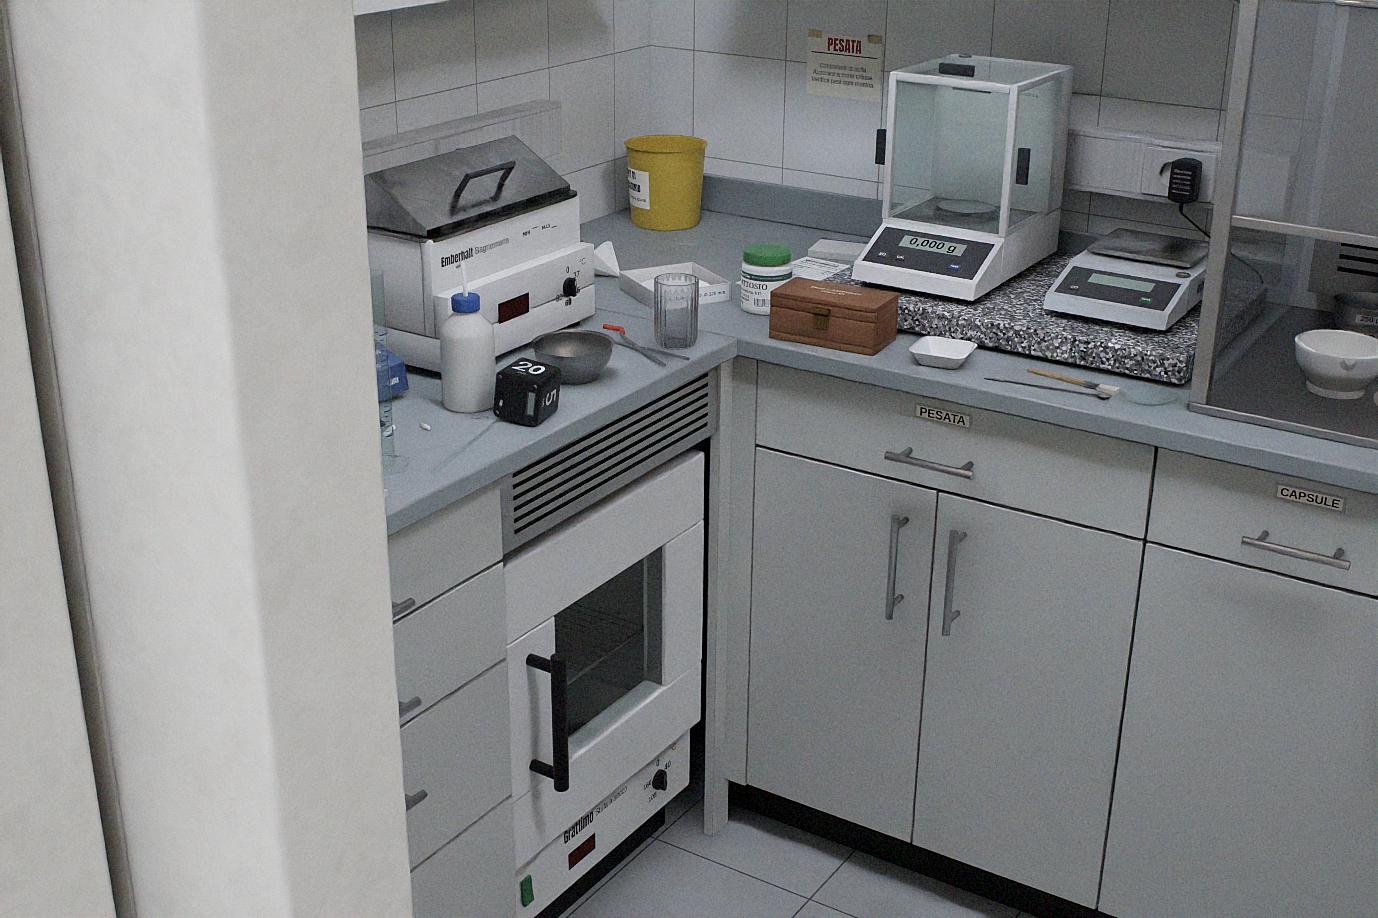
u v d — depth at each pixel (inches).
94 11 11.81
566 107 118.20
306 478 13.17
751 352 97.97
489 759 87.18
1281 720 87.84
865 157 118.42
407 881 15.49
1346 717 85.78
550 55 115.35
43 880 14.15
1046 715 95.81
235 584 13.03
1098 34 106.42
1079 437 89.08
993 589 95.07
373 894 15.09
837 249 114.72
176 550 13.32
